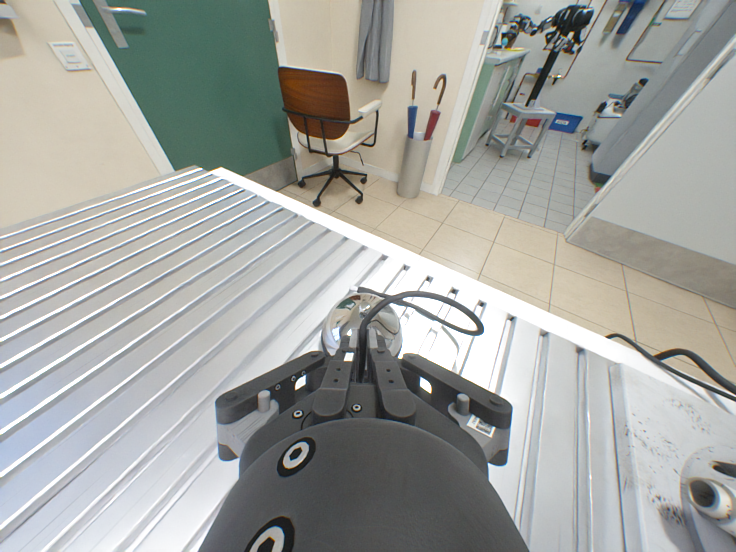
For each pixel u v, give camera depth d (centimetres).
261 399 10.0
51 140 98.0
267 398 10.1
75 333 23.5
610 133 251.4
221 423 9.4
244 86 148.4
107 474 16.6
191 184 44.6
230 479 16.7
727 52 104.0
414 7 149.4
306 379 13.5
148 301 26.5
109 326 24.2
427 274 31.6
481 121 260.3
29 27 84.0
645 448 17.8
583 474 18.1
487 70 209.2
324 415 7.9
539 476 17.5
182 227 35.7
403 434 5.1
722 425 19.1
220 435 9.5
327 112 144.1
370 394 10.4
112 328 24.2
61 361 21.9
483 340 25.0
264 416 9.8
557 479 17.5
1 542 15.1
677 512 15.5
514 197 219.1
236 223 37.0
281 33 153.2
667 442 18.1
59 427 18.3
